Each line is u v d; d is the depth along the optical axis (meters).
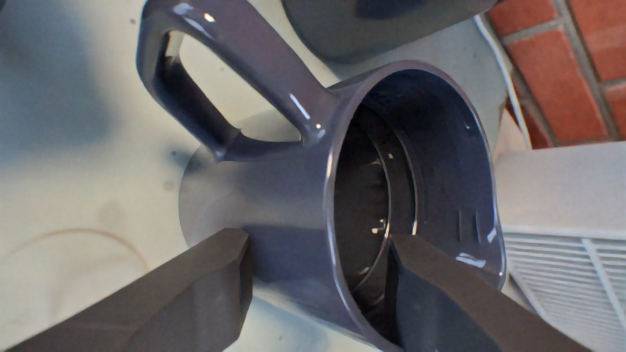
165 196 0.162
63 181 0.138
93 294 0.142
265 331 0.190
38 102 0.134
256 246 0.107
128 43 0.156
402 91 0.130
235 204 0.115
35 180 0.133
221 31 0.072
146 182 0.157
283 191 0.094
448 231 0.148
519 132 0.474
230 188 0.119
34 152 0.133
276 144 0.105
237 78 0.189
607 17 0.343
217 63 0.182
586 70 0.403
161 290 0.079
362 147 0.177
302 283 0.094
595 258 0.305
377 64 0.263
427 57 0.307
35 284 0.131
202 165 0.146
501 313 0.074
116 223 0.149
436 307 0.085
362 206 0.189
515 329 0.069
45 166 0.135
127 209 0.152
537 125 0.502
